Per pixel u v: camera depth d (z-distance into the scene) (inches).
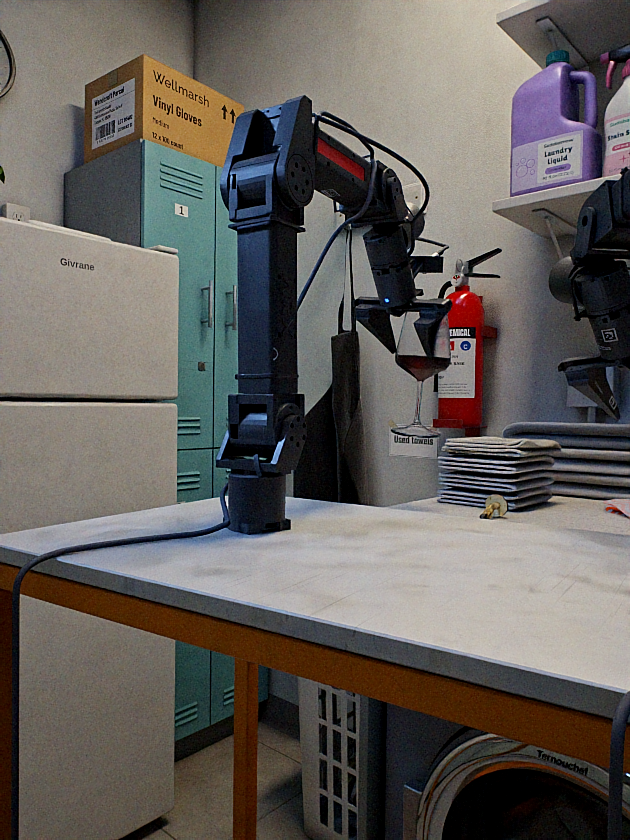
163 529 26.48
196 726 76.12
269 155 26.16
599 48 54.93
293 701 82.43
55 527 26.59
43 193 78.86
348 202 33.73
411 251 36.95
